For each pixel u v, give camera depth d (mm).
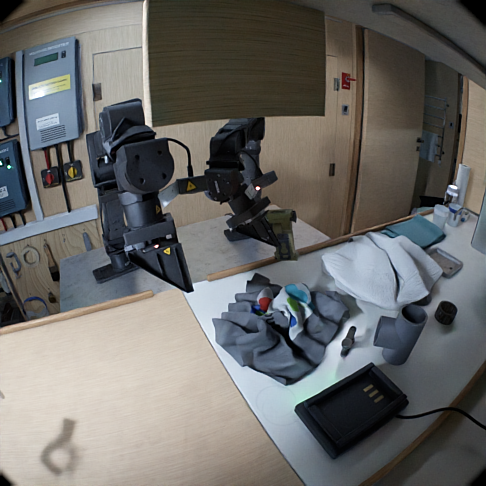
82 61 1019
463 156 1171
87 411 423
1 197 1036
